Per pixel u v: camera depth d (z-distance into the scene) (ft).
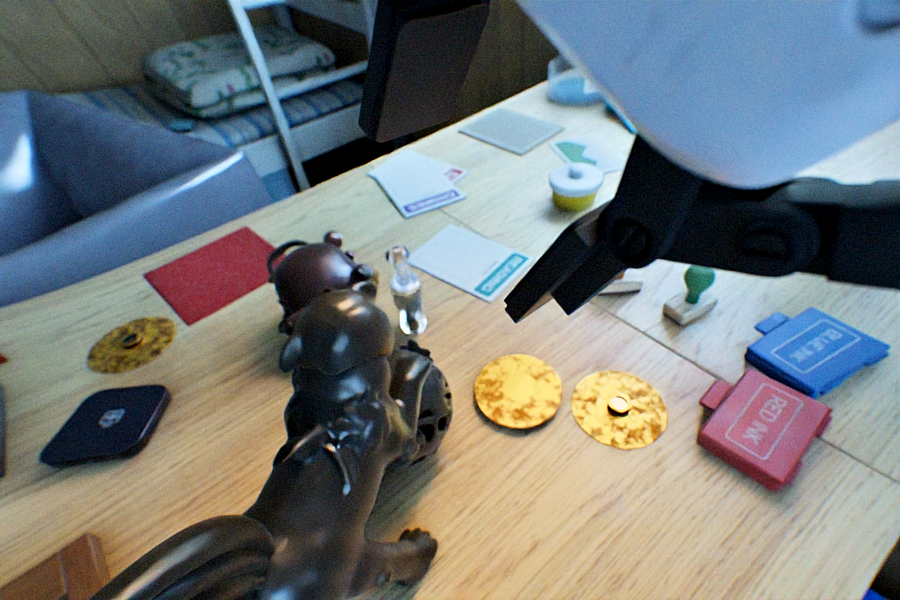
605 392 1.637
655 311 1.890
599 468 1.456
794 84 0.177
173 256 2.421
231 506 1.475
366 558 1.073
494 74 5.434
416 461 1.417
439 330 1.913
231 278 2.259
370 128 0.455
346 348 1.040
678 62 0.197
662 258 0.317
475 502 1.414
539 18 0.233
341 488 1.032
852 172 2.424
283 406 1.717
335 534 0.998
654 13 0.195
